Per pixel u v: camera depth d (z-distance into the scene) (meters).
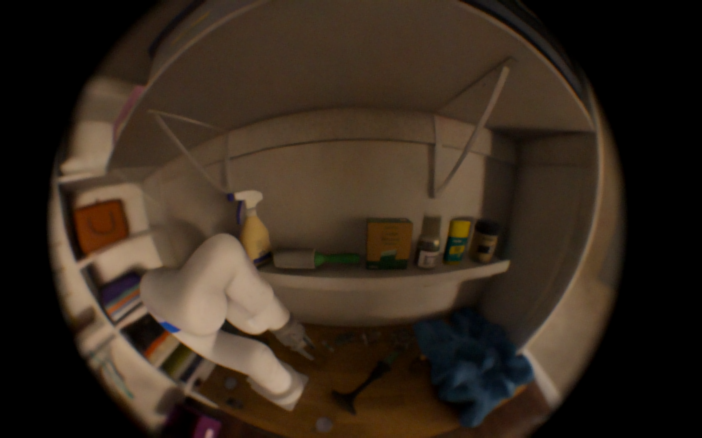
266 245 0.386
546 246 0.175
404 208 0.376
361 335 0.474
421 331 0.419
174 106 0.125
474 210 0.352
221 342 0.186
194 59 0.062
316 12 0.053
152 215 0.475
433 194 0.357
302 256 0.342
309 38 0.091
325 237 0.420
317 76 0.175
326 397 0.243
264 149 0.349
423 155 0.331
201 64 0.076
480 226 0.298
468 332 0.353
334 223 0.406
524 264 0.256
